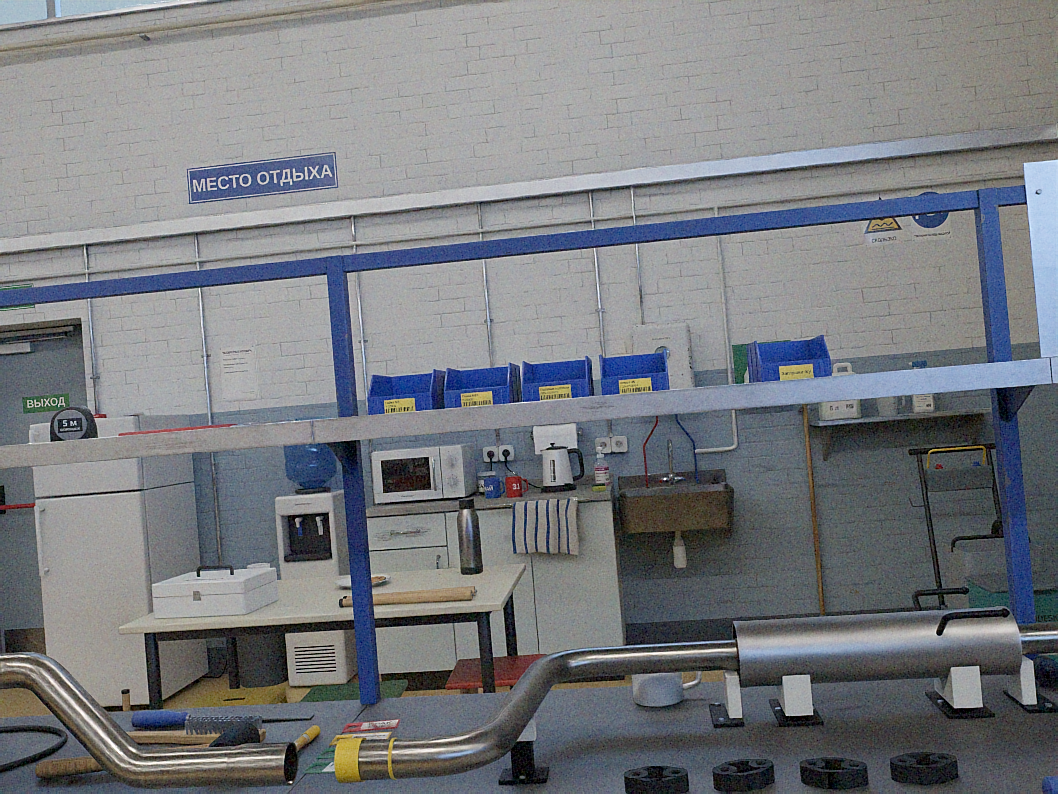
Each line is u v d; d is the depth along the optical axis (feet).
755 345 5.056
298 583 11.870
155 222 17.832
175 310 17.981
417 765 3.718
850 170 16.629
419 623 9.839
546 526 14.915
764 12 16.815
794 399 4.845
